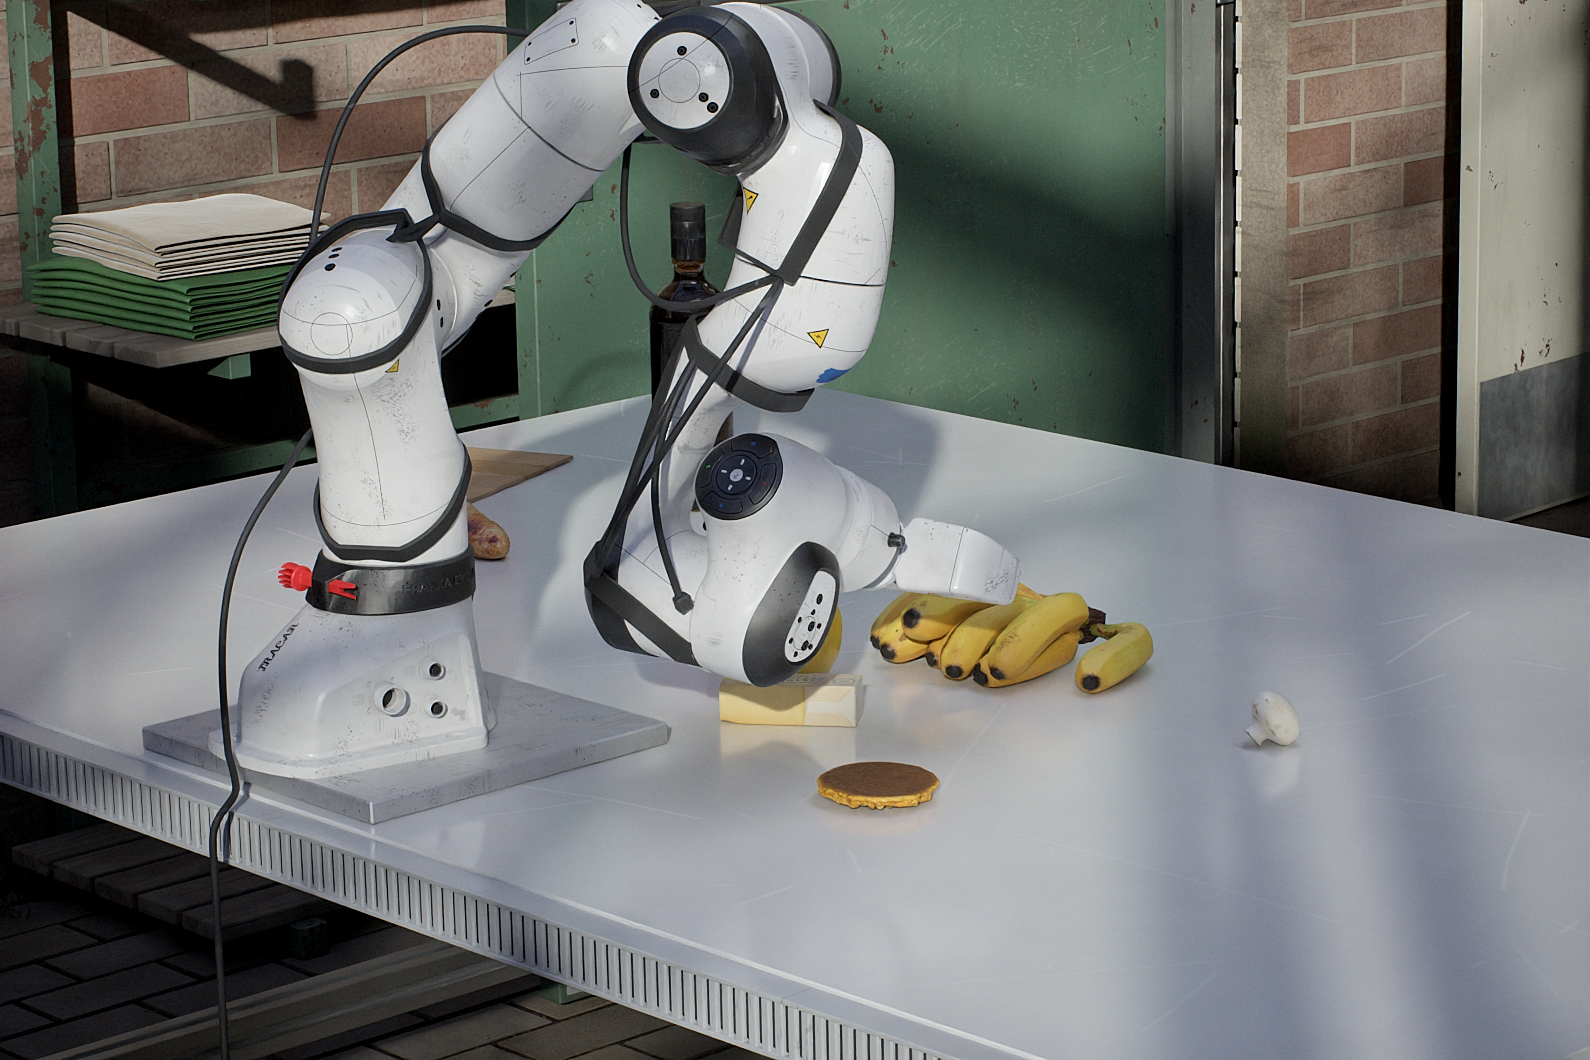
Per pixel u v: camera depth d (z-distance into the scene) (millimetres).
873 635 3610
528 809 3224
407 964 4485
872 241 3142
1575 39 7063
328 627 3296
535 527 4078
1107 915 2966
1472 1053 2696
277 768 3256
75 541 4058
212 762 3327
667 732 3413
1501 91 6930
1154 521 4057
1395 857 3076
